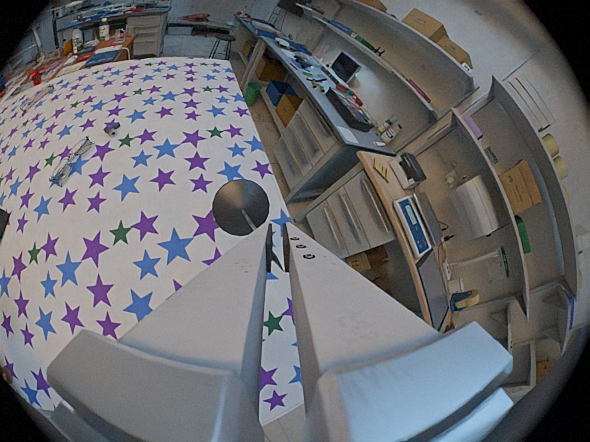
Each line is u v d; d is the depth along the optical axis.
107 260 0.206
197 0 1.619
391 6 0.629
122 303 0.196
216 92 0.467
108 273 0.200
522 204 0.376
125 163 0.273
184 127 0.369
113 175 0.253
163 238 0.270
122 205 0.249
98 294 0.178
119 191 0.252
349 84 1.287
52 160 0.171
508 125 0.419
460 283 0.761
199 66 0.493
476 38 0.318
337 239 1.045
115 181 0.252
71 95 0.213
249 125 0.466
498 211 0.595
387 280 1.264
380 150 0.983
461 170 0.767
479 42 0.319
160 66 0.411
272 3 1.700
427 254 0.753
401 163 0.849
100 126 0.258
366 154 0.808
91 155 0.233
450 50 0.431
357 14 0.891
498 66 0.307
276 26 1.815
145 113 0.330
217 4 1.890
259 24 1.372
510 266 0.528
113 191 0.246
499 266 0.596
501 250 0.587
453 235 0.848
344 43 1.148
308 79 0.969
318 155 1.023
